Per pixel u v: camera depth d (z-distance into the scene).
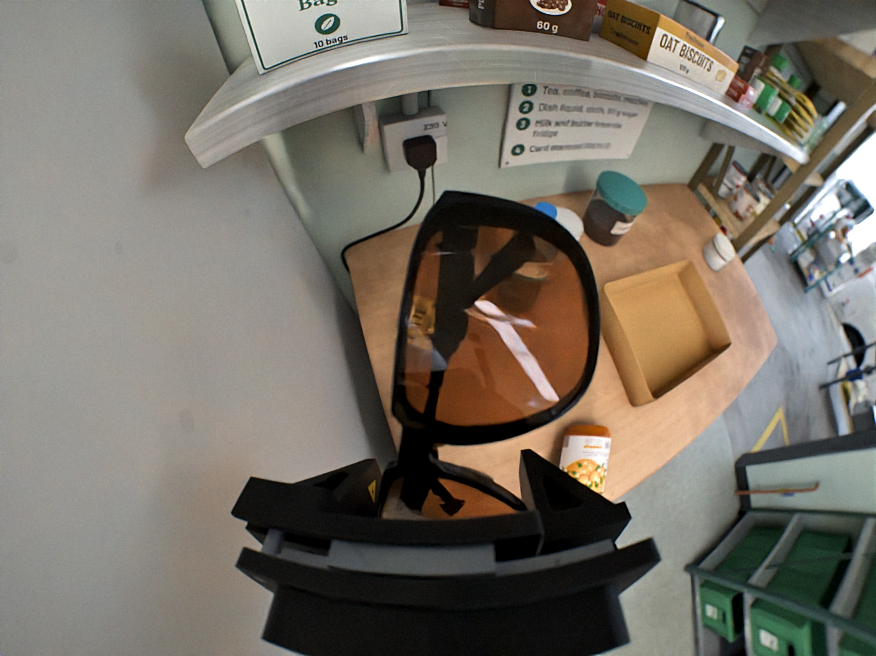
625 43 0.115
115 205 0.059
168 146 0.095
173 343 0.098
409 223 0.545
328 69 0.076
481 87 0.321
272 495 0.067
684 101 0.114
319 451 0.233
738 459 1.047
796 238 1.903
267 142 0.291
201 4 0.074
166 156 0.094
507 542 0.056
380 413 0.597
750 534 0.695
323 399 0.295
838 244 0.894
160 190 0.093
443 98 0.326
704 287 0.427
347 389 0.408
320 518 0.062
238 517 0.060
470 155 0.437
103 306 0.054
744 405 1.183
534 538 0.055
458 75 0.095
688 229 0.565
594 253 0.522
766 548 0.495
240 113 0.075
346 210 0.460
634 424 0.395
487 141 0.418
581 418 0.405
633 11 0.086
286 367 0.229
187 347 0.108
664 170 0.582
